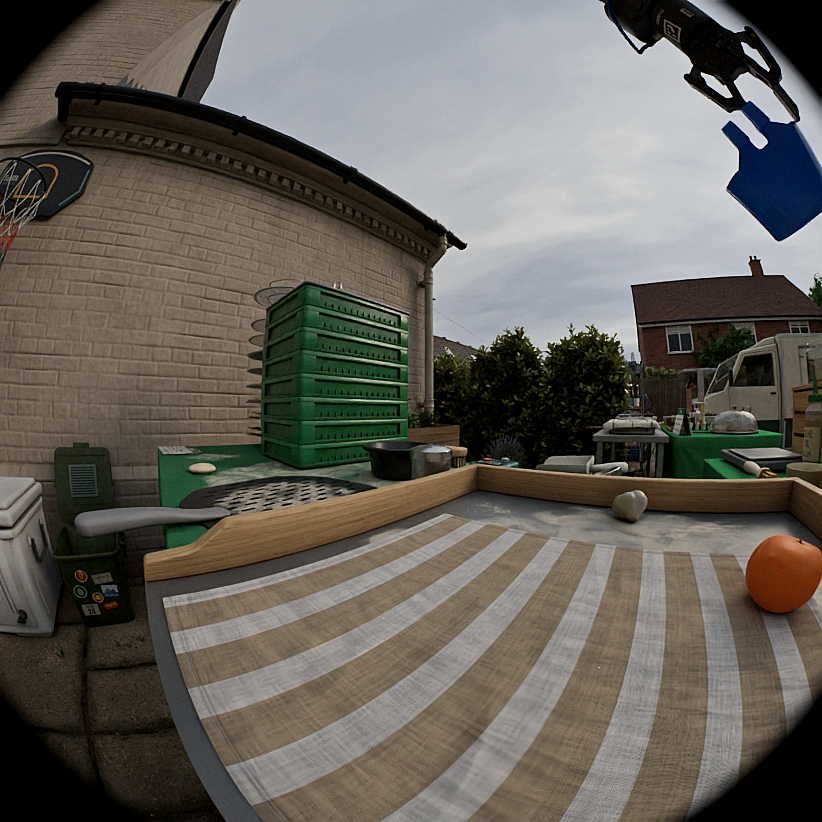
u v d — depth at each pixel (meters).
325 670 0.110
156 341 1.143
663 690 0.059
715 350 7.420
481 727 0.073
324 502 0.289
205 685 0.076
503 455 3.295
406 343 0.984
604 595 0.159
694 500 0.263
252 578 0.194
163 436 1.171
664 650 0.085
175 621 0.116
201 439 1.326
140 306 1.063
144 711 0.264
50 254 0.607
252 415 1.018
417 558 0.253
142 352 1.089
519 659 0.116
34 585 0.293
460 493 0.462
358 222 2.096
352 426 0.821
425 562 0.245
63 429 0.756
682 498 0.276
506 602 0.175
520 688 0.094
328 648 0.128
